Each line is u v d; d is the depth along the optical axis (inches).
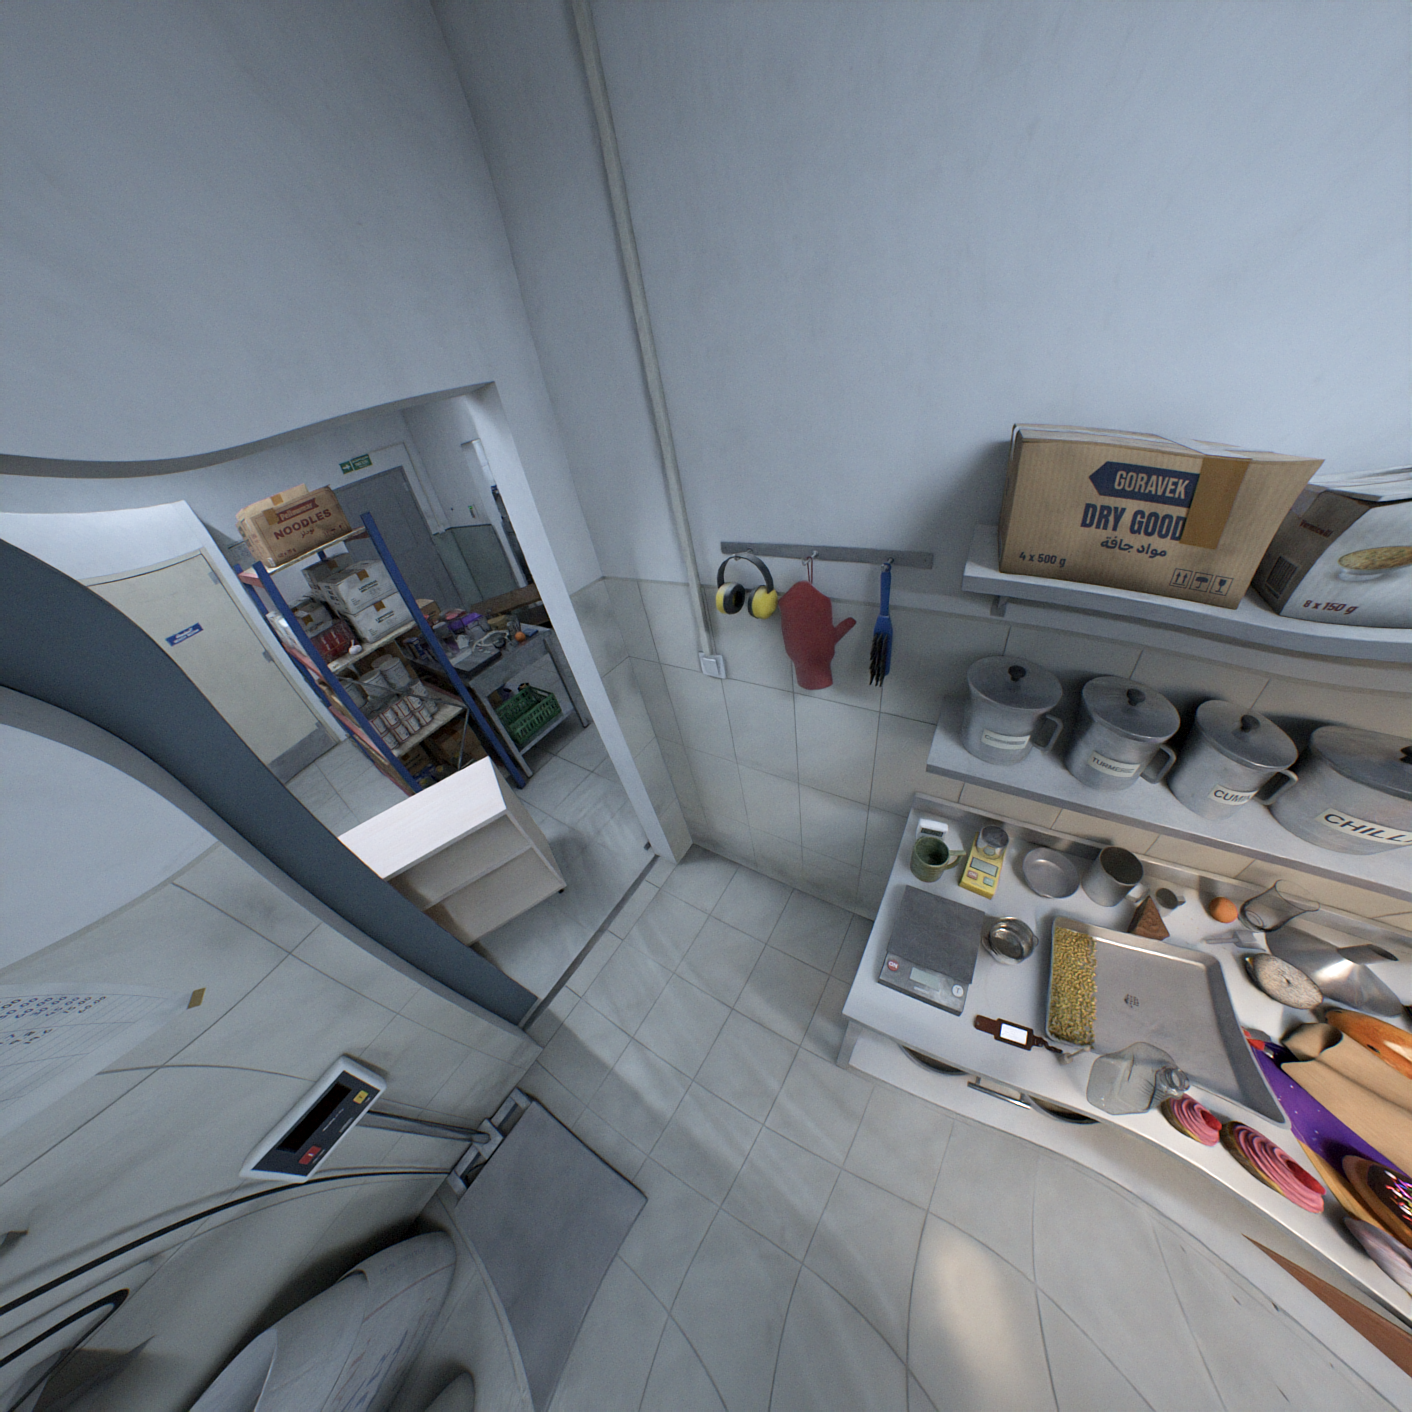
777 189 20.50
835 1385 30.12
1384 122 12.32
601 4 18.56
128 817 19.08
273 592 54.66
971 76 14.48
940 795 45.30
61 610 18.86
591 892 81.83
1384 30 11.95
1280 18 12.21
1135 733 22.88
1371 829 17.60
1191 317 15.32
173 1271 25.20
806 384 28.19
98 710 20.34
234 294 18.27
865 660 40.15
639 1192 41.55
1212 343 15.43
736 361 29.42
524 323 34.73
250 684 110.10
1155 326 16.19
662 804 75.23
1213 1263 32.40
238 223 18.02
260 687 113.02
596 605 52.46
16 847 16.86
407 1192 39.45
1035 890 36.41
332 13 19.77
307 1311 28.41
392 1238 38.60
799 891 76.45
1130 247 15.03
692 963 68.60
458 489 170.50
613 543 47.84
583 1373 32.08
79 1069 19.76
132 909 19.74
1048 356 19.98
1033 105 14.18
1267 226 13.44
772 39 16.38
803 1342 31.68
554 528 44.62
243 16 18.02
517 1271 35.34
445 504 182.75
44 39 15.46
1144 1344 30.29
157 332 16.83
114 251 16.05
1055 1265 32.86
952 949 33.36
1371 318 13.61
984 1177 39.23
